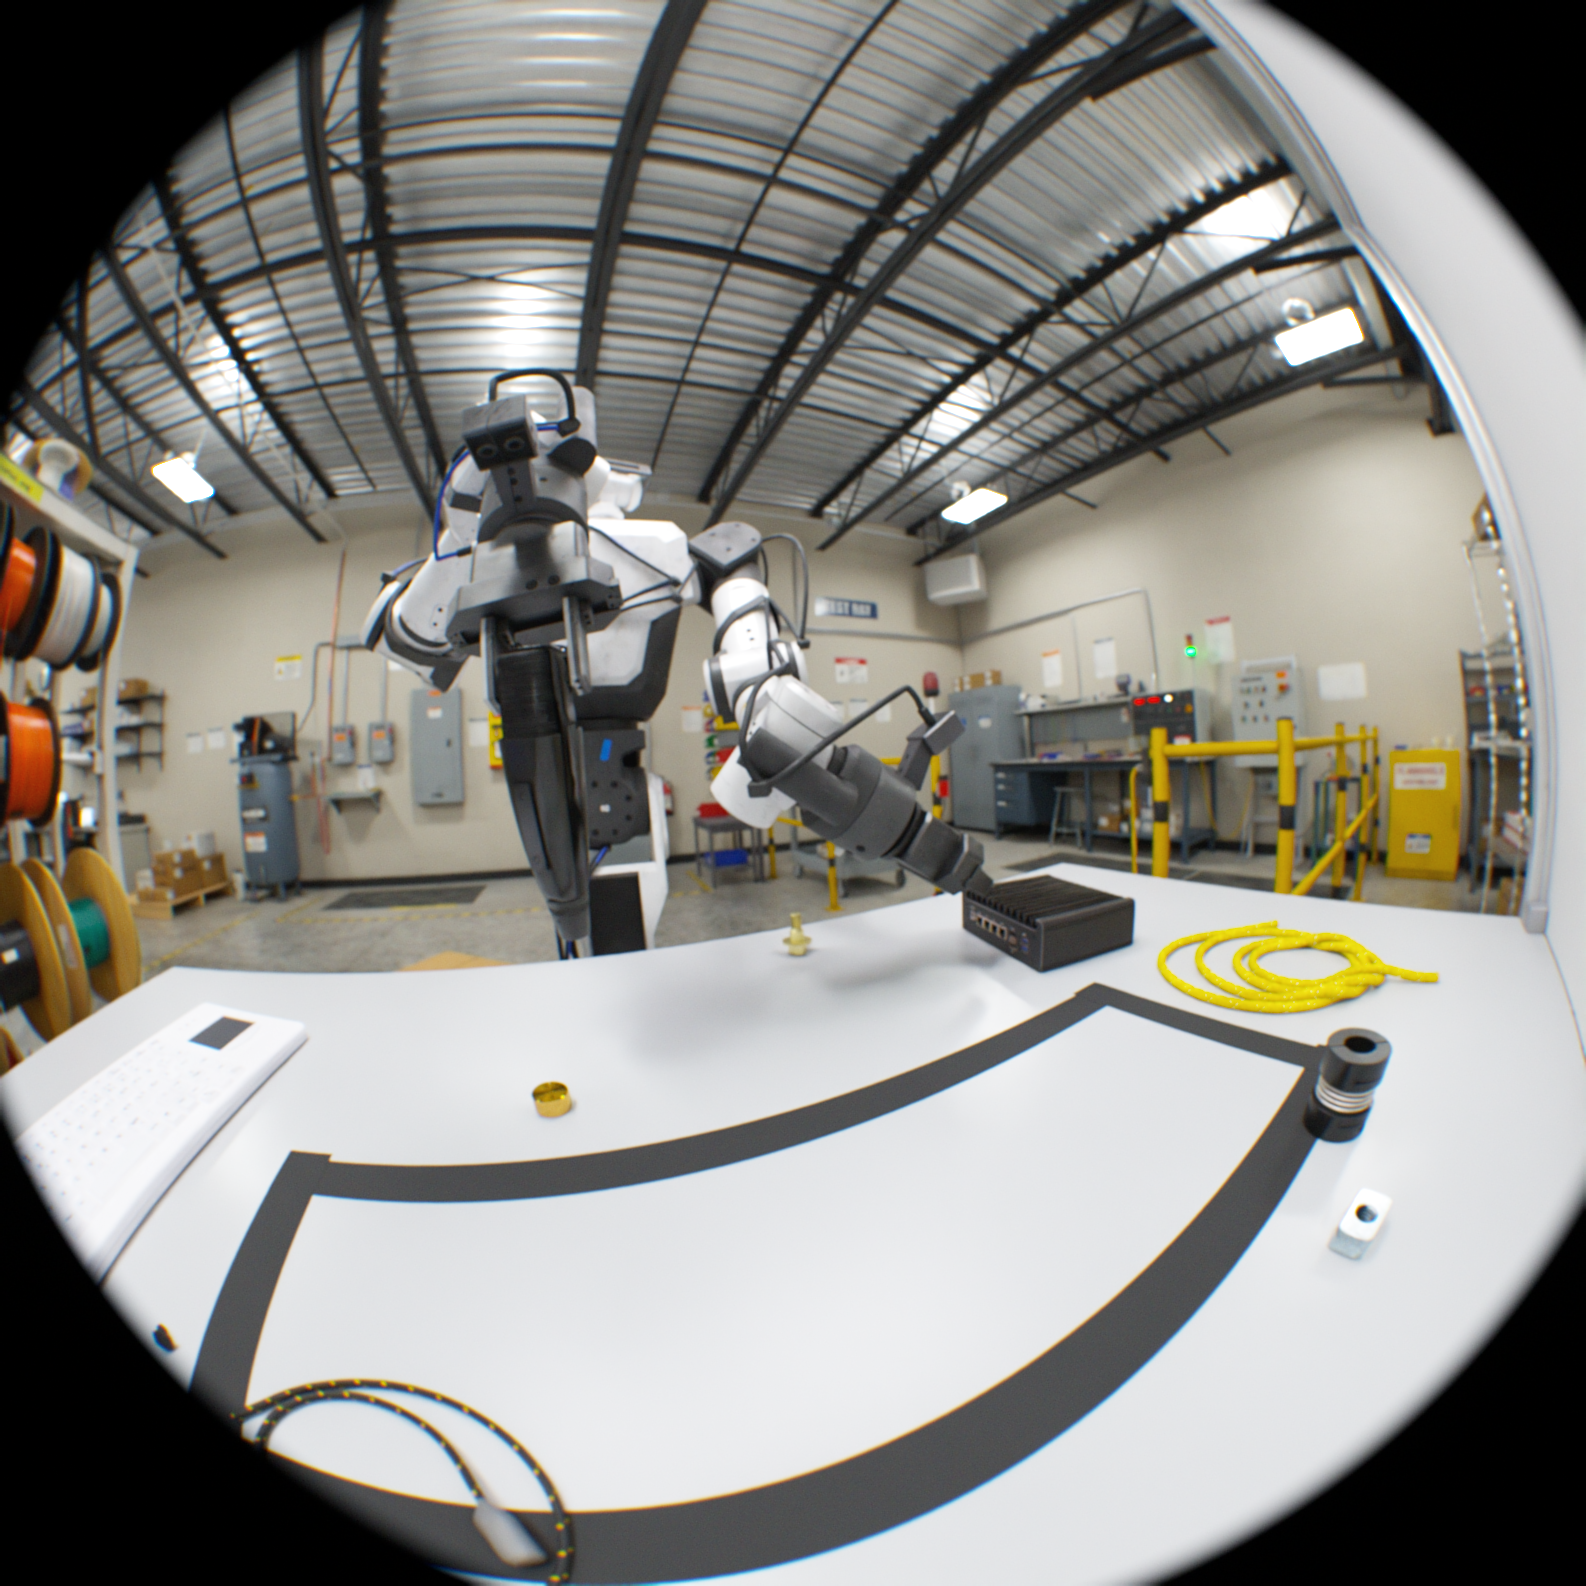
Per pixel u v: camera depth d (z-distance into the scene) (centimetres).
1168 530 408.9
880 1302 13.3
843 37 69.0
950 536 694.1
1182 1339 7.6
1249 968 35.3
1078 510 504.5
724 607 73.9
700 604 85.9
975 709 630.4
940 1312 12.4
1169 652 429.7
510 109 77.8
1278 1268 8.5
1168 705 401.0
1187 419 352.8
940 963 49.6
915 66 84.6
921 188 170.2
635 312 258.3
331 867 376.1
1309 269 121.7
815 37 70.0
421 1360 6.5
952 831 45.5
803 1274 15.0
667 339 283.6
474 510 35.0
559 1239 15.6
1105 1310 10.4
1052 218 177.1
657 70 70.1
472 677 448.5
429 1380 5.8
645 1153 22.9
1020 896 53.3
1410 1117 11.1
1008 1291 12.8
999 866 439.5
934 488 552.7
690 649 548.5
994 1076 29.1
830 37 69.2
